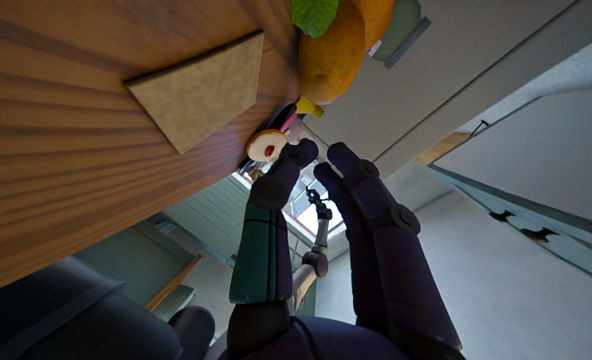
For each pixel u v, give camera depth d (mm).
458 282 1141
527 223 497
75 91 67
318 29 90
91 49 63
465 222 1344
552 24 310
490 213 517
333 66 151
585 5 302
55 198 91
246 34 109
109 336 228
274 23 124
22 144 69
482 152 567
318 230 693
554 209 372
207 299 1637
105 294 247
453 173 587
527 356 867
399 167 426
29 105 64
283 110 246
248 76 132
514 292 983
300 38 157
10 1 52
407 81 360
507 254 1086
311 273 559
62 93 66
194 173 179
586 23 306
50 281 229
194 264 1244
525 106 592
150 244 1213
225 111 139
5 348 198
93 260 1034
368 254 61
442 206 1571
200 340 279
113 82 72
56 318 213
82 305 225
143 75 78
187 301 1221
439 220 1498
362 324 51
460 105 357
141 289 1051
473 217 1332
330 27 137
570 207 362
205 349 287
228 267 1947
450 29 325
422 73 351
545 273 968
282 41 146
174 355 246
